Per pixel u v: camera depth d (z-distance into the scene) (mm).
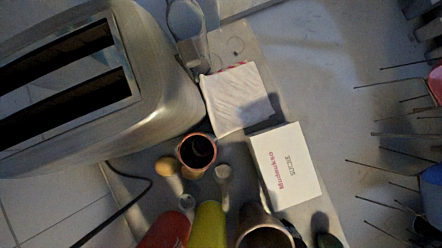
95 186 256
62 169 128
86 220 215
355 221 1154
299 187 231
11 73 112
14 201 149
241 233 188
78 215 208
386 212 1156
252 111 287
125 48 104
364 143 1183
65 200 201
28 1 273
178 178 286
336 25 1228
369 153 1179
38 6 294
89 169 259
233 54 297
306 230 281
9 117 103
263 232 250
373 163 1175
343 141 1184
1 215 134
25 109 102
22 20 248
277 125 273
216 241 181
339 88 1203
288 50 1218
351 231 1150
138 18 104
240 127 277
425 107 1103
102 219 240
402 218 1152
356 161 1176
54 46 108
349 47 1219
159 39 113
